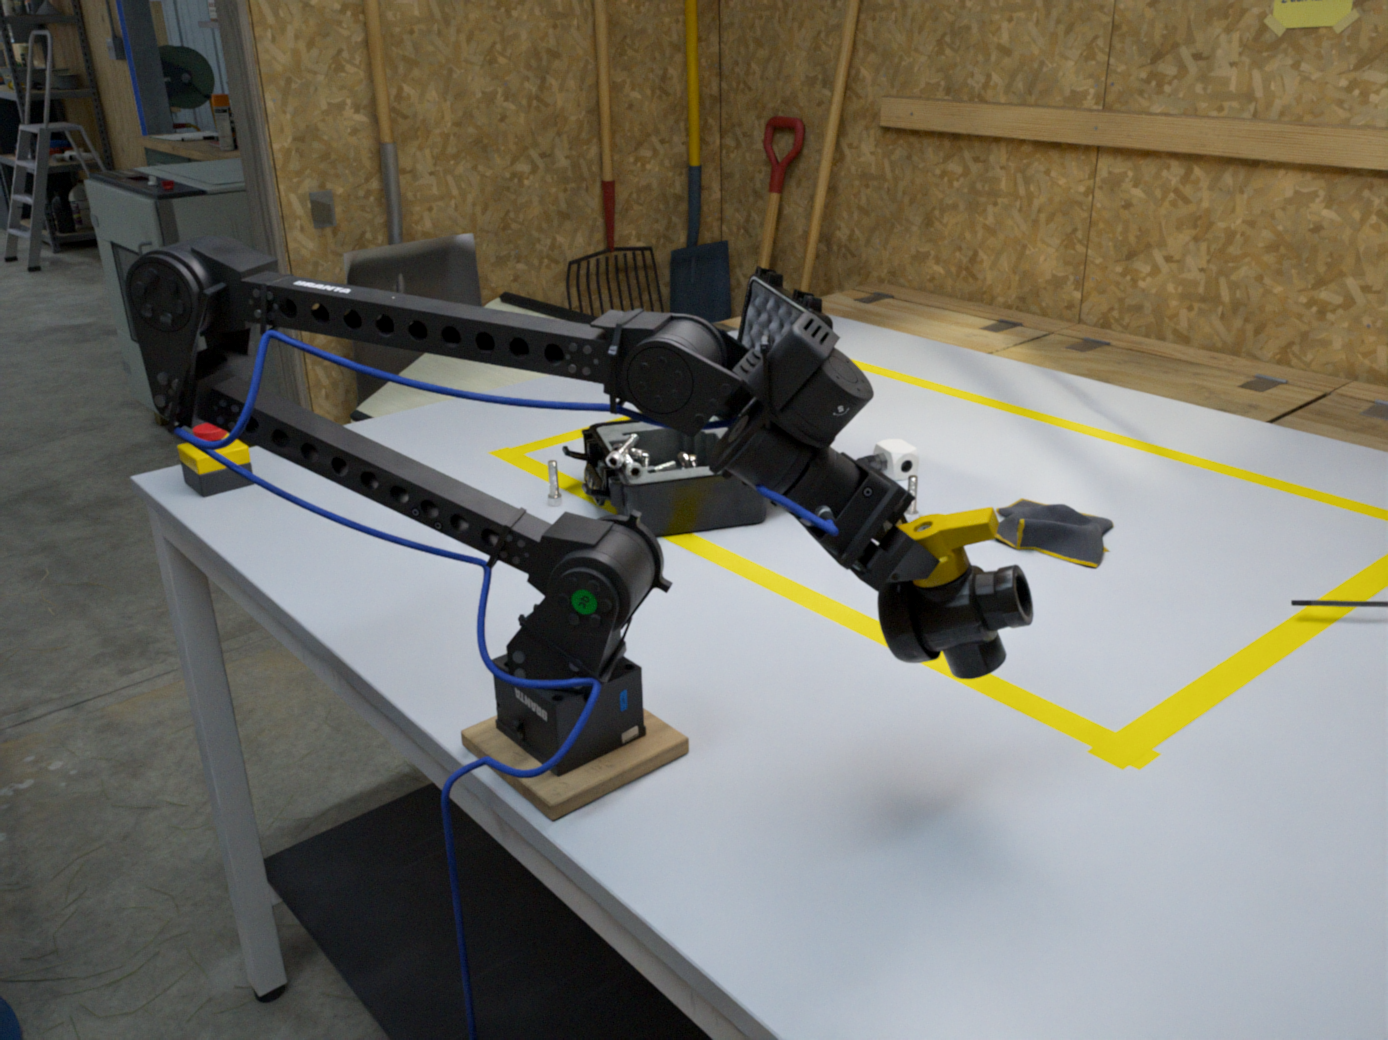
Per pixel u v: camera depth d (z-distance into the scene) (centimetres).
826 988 78.0
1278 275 240.7
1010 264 286.9
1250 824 92.5
